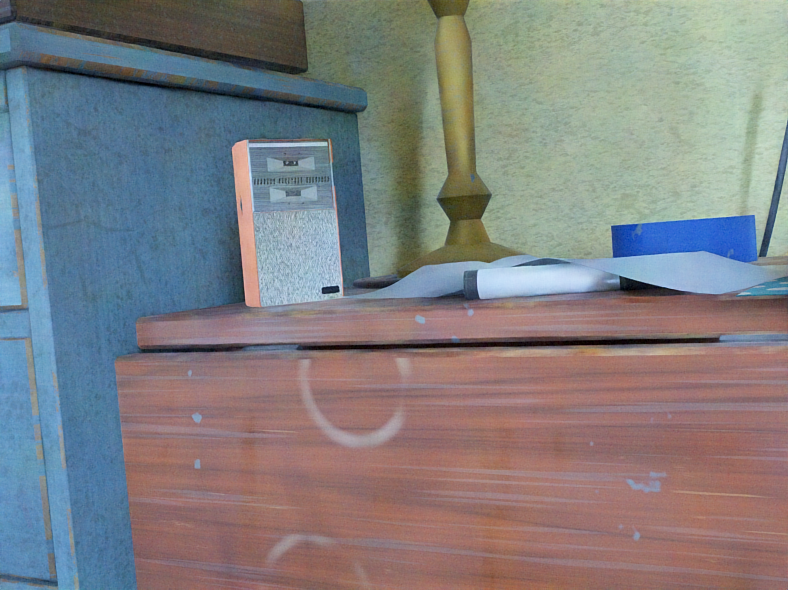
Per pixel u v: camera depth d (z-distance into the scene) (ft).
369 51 3.557
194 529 1.995
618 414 1.547
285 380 1.850
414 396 1.720
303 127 3.068
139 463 2.050
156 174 2.485
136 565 2.083
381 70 3.541
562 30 3.208
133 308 2.398
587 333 1.634
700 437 1.489
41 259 2.165
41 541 2.253
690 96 3.035
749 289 1.538
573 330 1.645
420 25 3.450
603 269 1.694
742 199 2.992
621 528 1.563
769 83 2.922
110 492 2.311
